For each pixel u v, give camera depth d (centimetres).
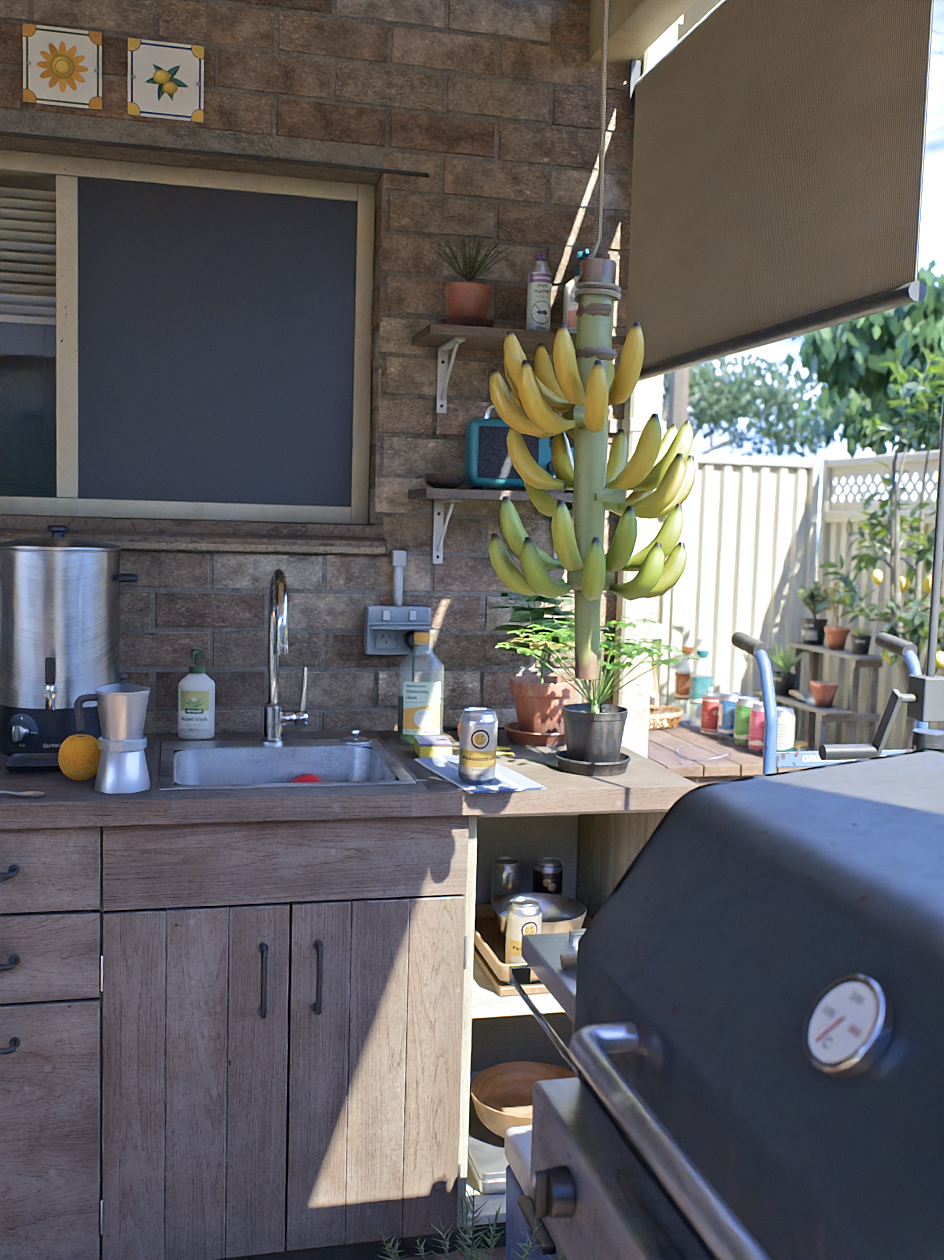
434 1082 215.9
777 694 624.8
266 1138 209.6
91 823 194.8
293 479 270.1
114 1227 204.8
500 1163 237.2
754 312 208.8
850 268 179.2
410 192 261.2
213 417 264.8
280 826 205.1
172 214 259.0
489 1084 257.1
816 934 89.1
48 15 240.9
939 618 484.8
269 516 268.9
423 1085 215.4
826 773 119.5
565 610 277.8
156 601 256.2
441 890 212.9
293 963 207.8
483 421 256.8
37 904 196.9
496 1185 228.9
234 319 264.0
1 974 196.6
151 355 260.6
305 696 248.6
